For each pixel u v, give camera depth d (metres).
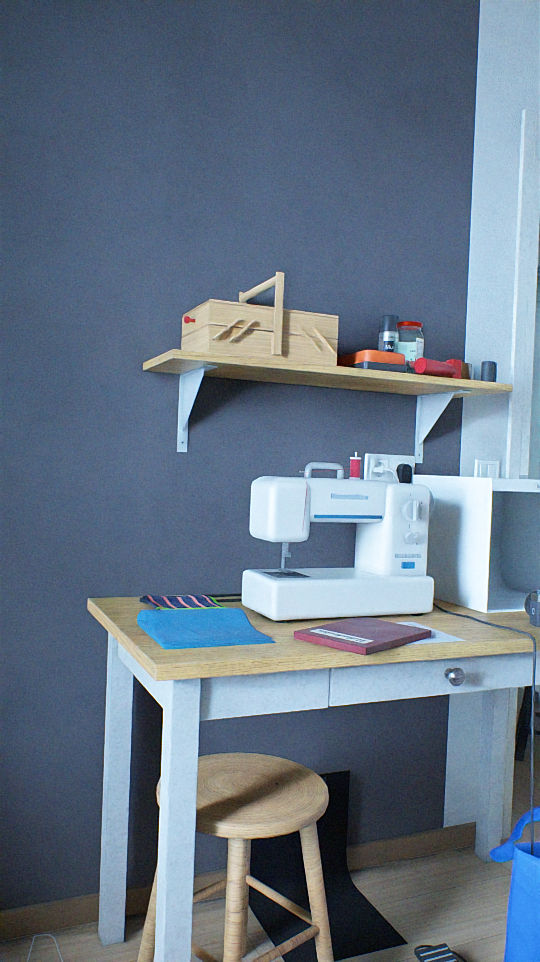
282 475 1.832
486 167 2.044
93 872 1.680
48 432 1.608
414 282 1.965
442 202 1.991
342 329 1.884
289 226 1.816
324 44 1.837
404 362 1.694
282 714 1.855
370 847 1.953
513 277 2.094
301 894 1.806
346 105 1.867
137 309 1.676
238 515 1.790
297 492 1.472
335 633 1.308
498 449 2.094
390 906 1.777
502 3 2.047
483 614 1.624
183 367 1.600
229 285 1.760
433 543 1.825
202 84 1.717
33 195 1.579
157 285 1.692
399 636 1.304
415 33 1.940
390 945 1.627
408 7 1.929
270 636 1.330
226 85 1.740
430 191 1.975
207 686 1.200
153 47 1.669
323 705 1.285
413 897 1.819
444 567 1.783
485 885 1.884
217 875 1.783
